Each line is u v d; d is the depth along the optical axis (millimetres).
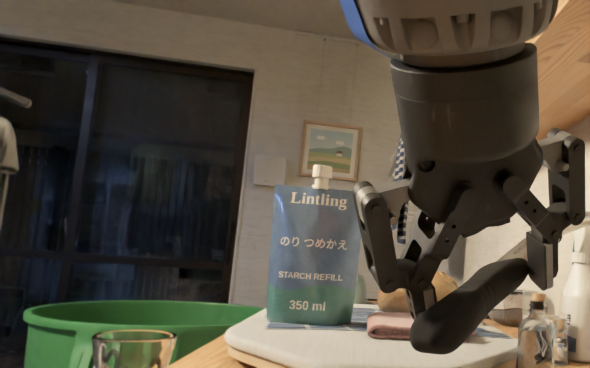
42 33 2839
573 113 1027
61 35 2859
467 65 239
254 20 3041
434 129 252
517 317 1107
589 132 1031
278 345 520
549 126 1133
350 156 3152
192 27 3010
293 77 3118
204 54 3015
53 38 2842
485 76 237
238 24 3068
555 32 683
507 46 232
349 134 3159
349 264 703
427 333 280
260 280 3003
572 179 321
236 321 1775
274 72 3095
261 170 2986
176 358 1246
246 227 3005
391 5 215
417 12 213
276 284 682
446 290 814
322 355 485
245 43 3069
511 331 1042
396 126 3236
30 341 1255
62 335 1201
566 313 762
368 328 610
